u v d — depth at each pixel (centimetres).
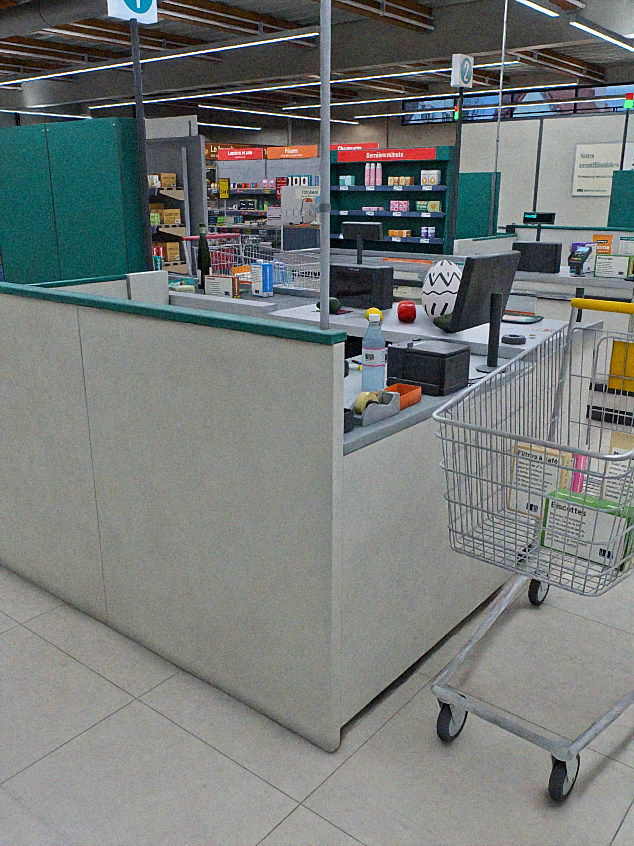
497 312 227.9
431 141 1872.8
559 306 455.7
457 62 517.1
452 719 189.9
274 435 174.8
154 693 212.0
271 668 196.0
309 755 188.8
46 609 254.3
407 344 208.6
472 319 227.1
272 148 1404.5
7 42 1235.6
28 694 211.6
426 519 206.0
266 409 174.5
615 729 197.9
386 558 192.8
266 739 194.3
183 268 824.2
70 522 243.5
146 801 174.6
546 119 796.3
